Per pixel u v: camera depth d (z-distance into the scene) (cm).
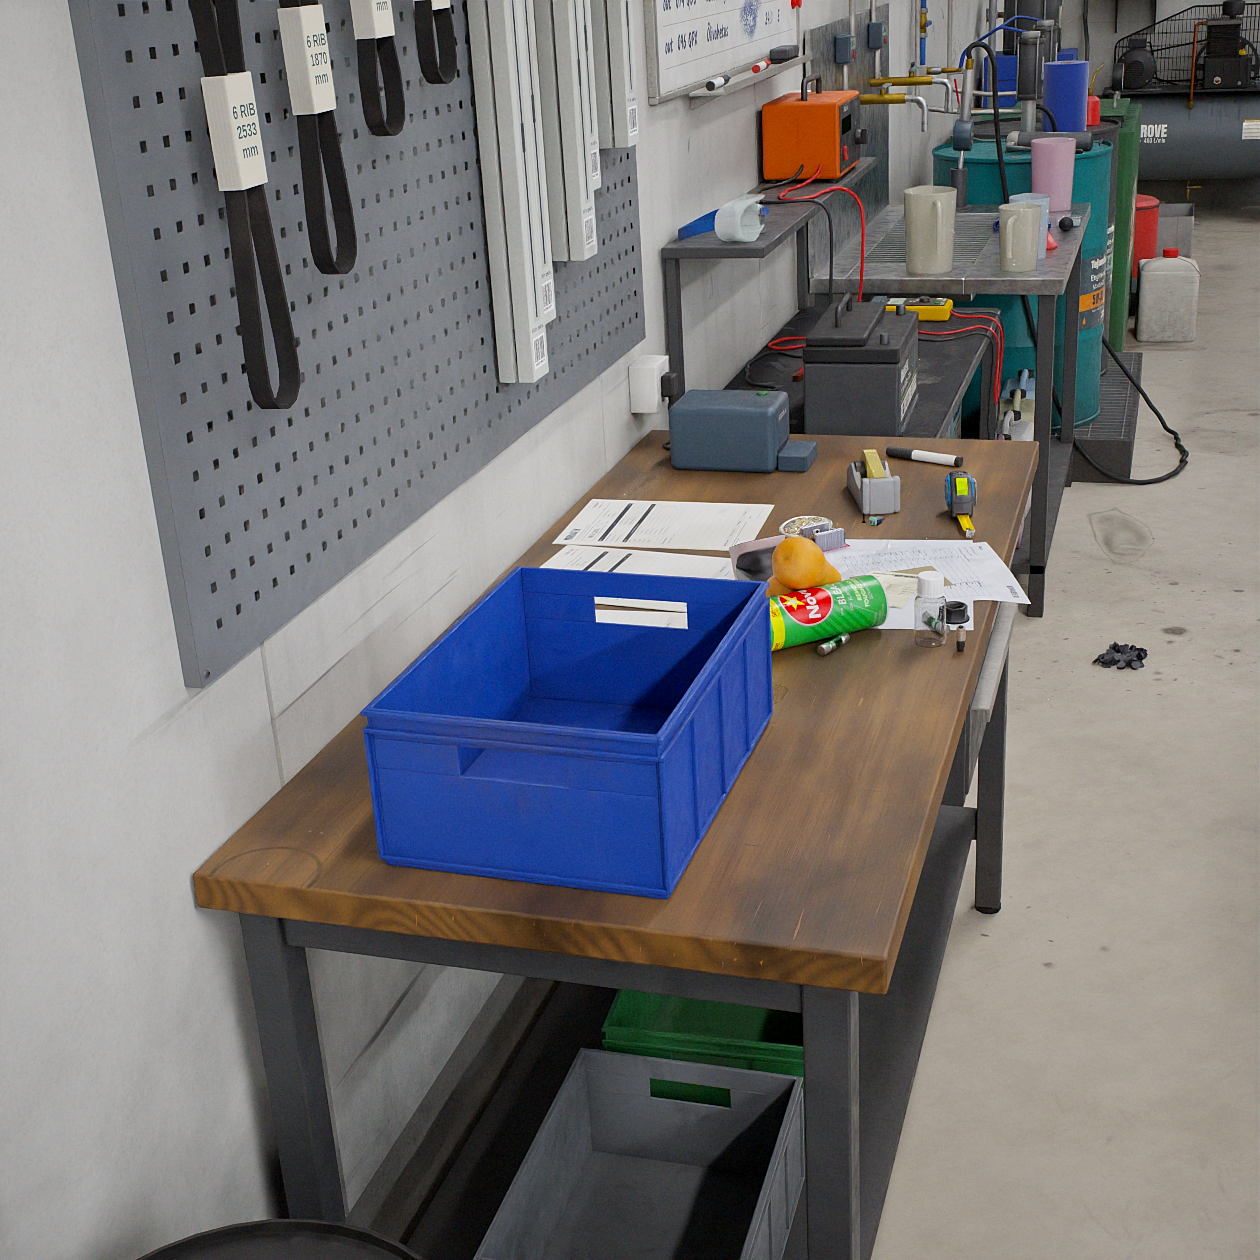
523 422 241.9
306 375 180.1
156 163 151.3
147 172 150.1
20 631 140.3
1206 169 975.0
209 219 160.2
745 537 249.5
